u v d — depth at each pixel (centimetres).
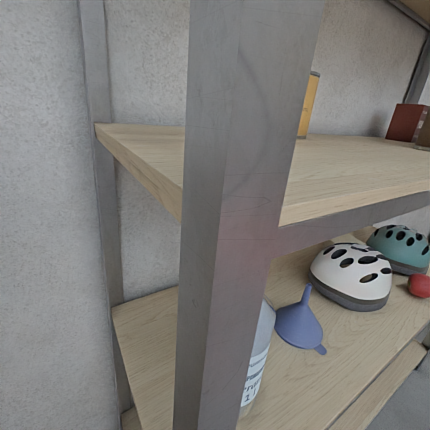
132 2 39.5
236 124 8.2
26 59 35.2
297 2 7.8
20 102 36.6
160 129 40.6
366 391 85.4
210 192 9.8
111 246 51.6
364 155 34.9
